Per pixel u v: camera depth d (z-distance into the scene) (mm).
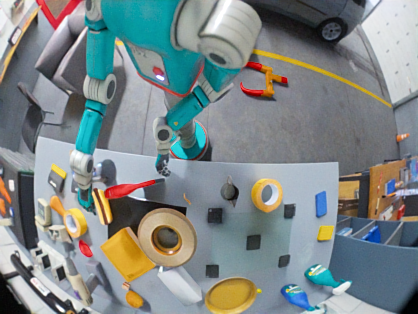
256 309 453
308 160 1629
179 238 440
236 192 582
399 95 2066
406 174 704
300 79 1892
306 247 559
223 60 213
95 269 381
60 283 263
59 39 929
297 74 1906
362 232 520
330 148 1710
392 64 2174
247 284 490
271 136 1638
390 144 2012
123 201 529
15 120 1003
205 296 440
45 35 1296
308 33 2213
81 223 437
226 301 457
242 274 508
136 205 534
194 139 1268
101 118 362
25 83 1135
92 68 293
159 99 1587
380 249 276
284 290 465
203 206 568
